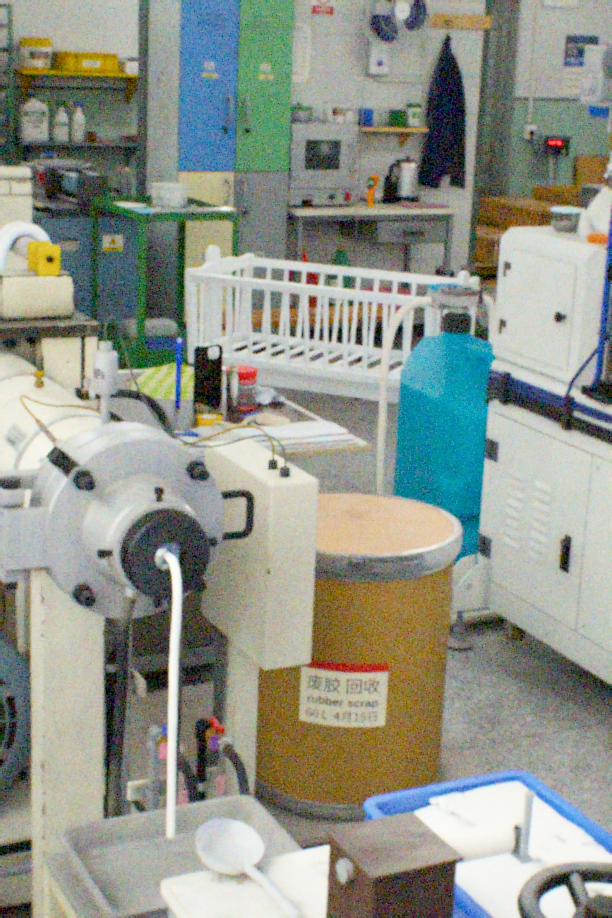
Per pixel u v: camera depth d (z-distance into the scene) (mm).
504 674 4140
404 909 1275
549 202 11429
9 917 2925
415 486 5037
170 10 7527
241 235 7828
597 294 3789
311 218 7935
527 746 3724
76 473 2007
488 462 4219
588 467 3808
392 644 2985
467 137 8768
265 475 2460
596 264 3765
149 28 7798
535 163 11829
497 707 3934
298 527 2453
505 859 1530
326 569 2925
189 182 7637
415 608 2990
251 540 2496
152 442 2051
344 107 8039
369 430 6619
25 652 3367
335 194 8076
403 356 5549
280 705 3058
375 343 8479
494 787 1644
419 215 8201
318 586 2952
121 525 1973
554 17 11576
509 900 1451
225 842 1717
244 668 2612
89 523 2031
